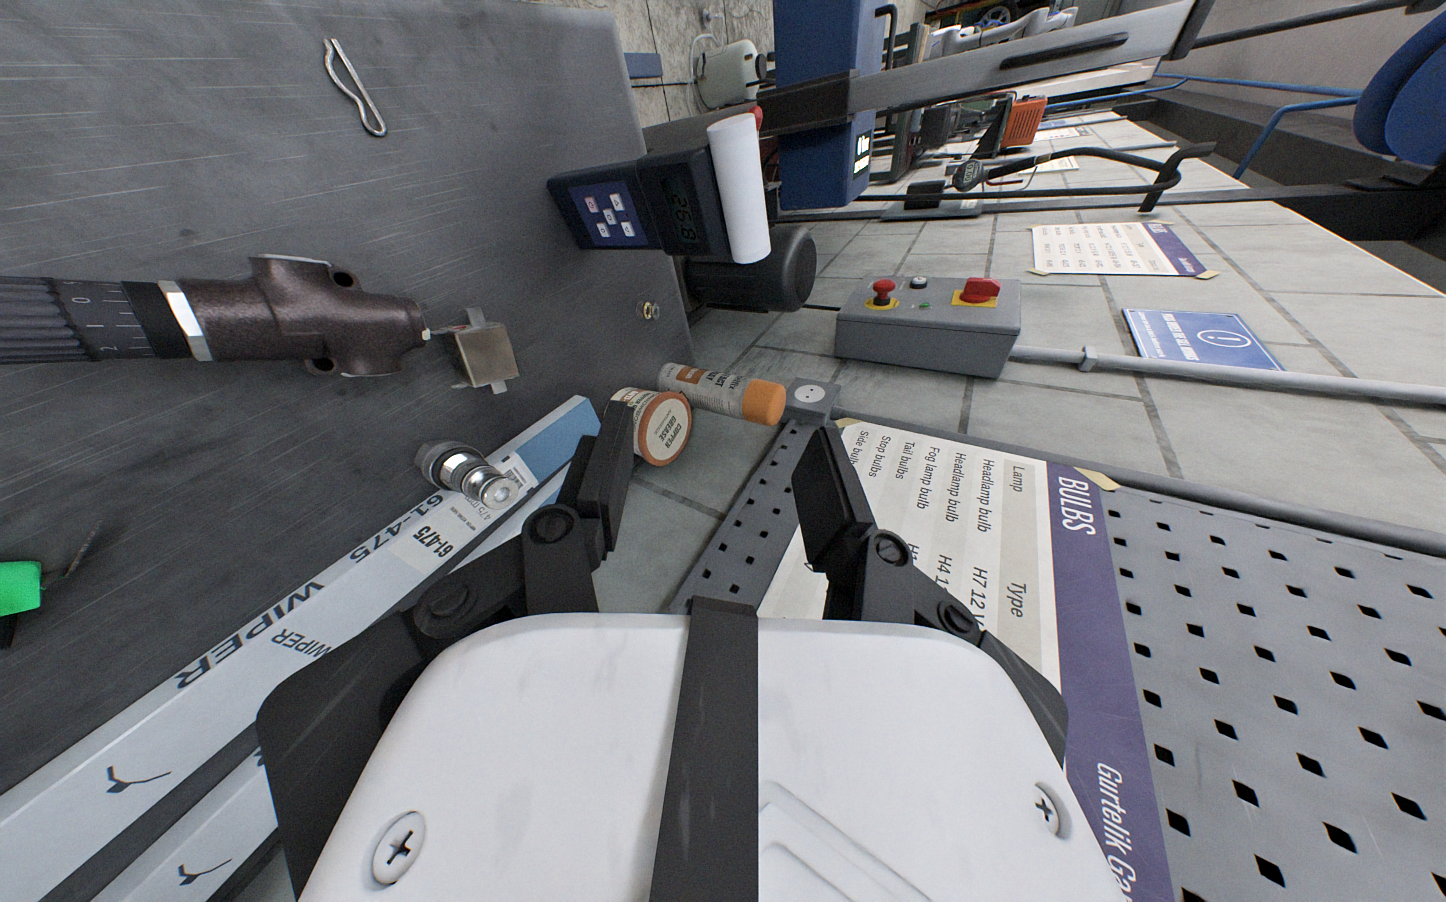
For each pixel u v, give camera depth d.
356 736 0.054
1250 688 0.265
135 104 0.175
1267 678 0.267
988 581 0.346
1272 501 0.355
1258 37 2.093
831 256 1.206
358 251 0.252
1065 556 0.352
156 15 0.174
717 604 0.059
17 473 0.173
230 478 0.229
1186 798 0.232
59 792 0.191
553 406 0.417
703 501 0.502
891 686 0.054
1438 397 0.422
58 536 0.185
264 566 0.251
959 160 1.927
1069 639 0.302
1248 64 2.112
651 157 0.273
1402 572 0.302
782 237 0.648
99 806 0.203
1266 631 0.287
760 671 0.052
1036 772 0.050
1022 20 1.449
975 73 0.693
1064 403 0.533
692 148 0.256
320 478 0.264
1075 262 0.871
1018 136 1.989
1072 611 0.317
